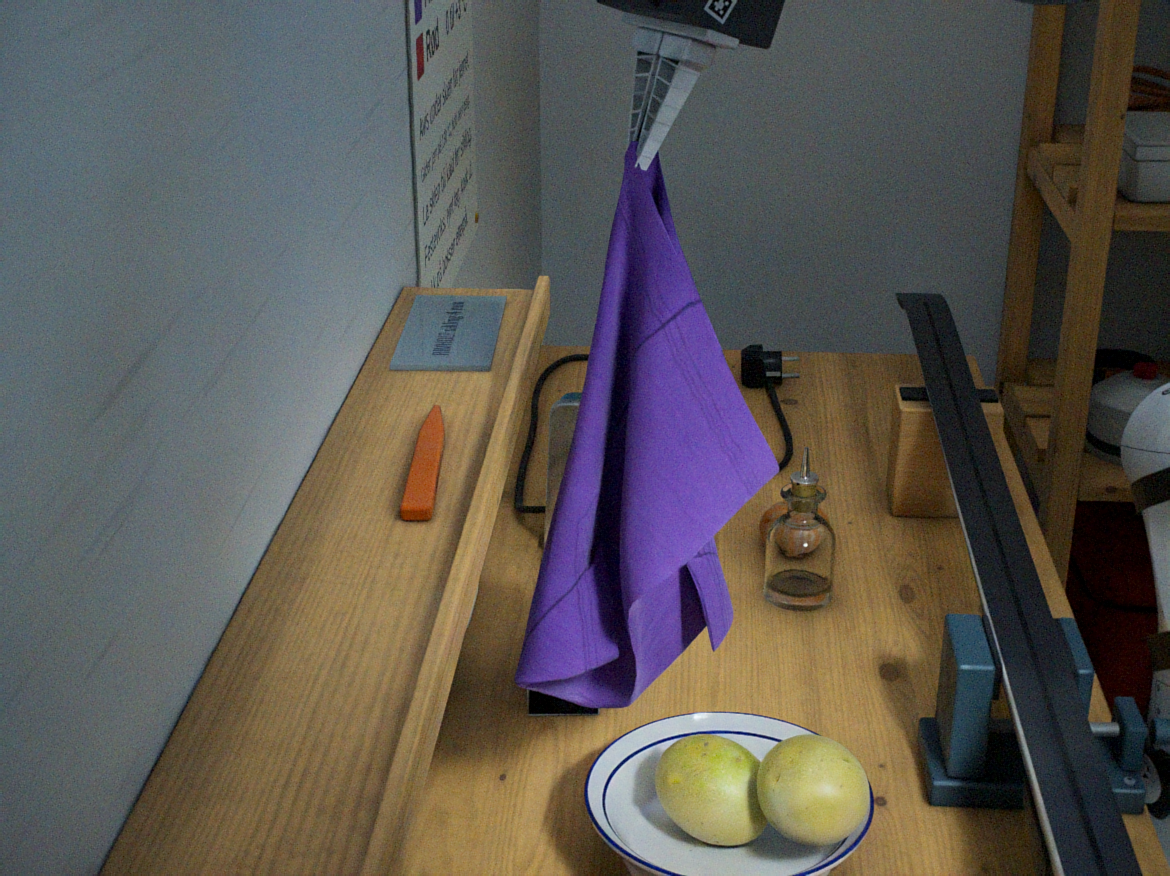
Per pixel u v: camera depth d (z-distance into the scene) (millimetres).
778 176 2090
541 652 919
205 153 689
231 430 738
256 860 588
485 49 1548
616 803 1076
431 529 818
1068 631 1125
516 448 1651
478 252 1539
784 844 1070
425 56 1200
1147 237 2091
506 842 1090
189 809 615
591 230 2133
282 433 829
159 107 629
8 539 501
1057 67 1962
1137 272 2110
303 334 868
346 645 720
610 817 1052
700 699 1244
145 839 599
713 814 1035
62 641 547
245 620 739
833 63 2030
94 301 567
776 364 1779
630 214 861
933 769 1130
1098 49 1641
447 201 1322
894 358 1872
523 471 1588
